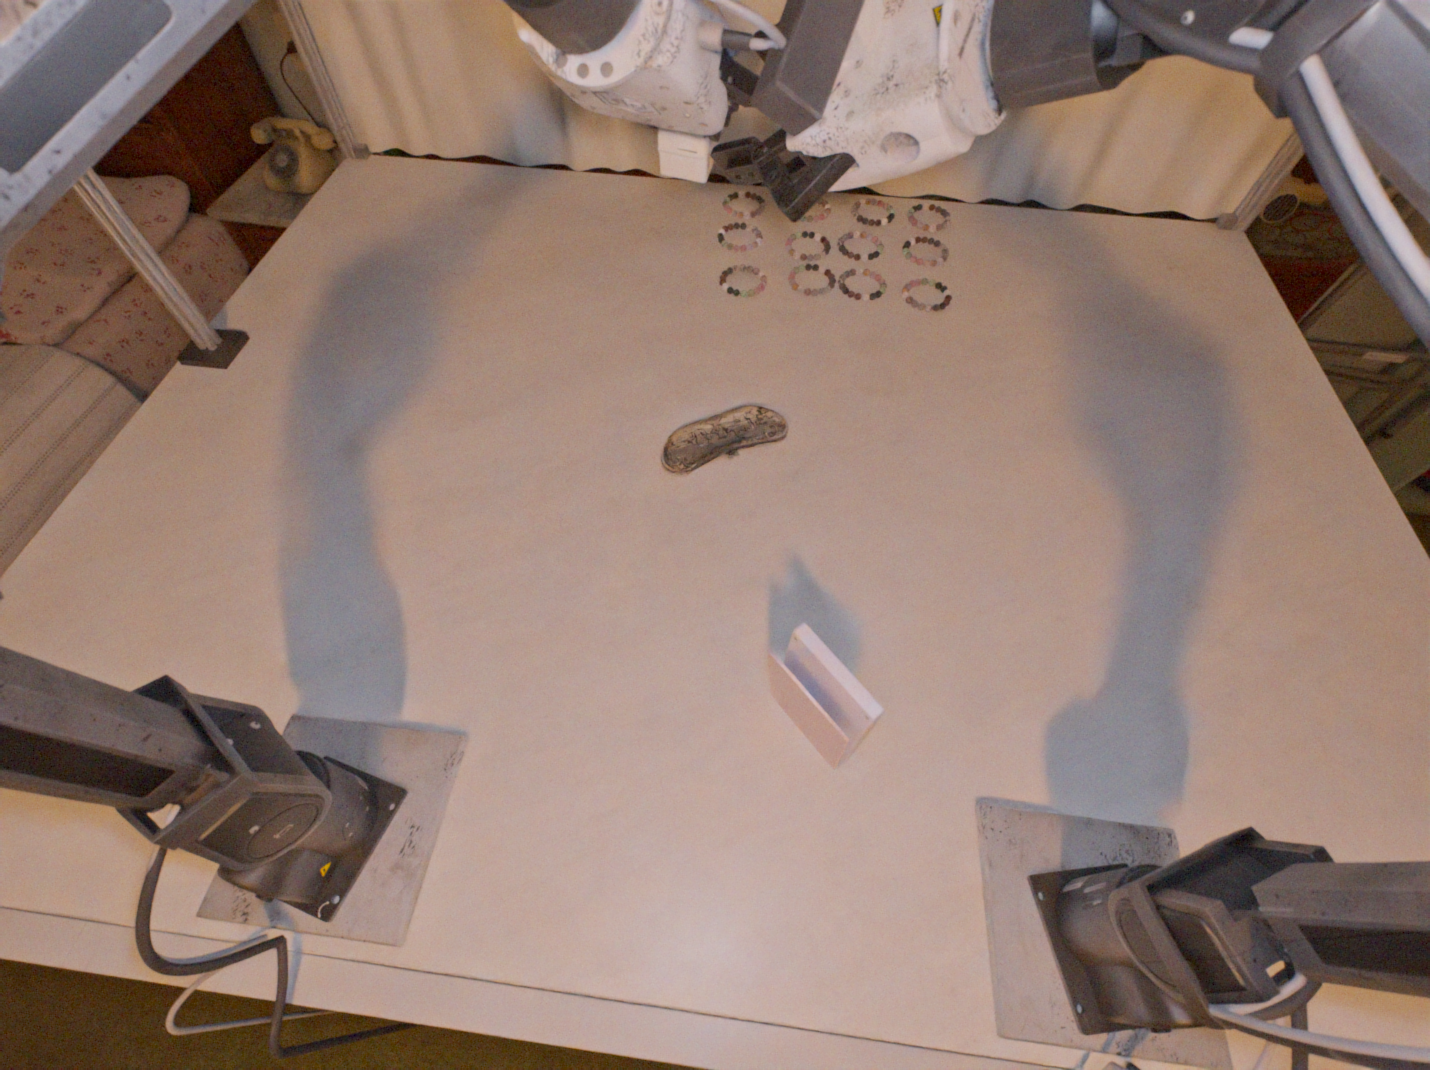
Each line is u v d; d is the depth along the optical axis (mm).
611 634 610
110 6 165
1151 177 964
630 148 1032
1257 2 199
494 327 843
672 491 702
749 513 688
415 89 995
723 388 789
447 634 608
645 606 626
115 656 591
